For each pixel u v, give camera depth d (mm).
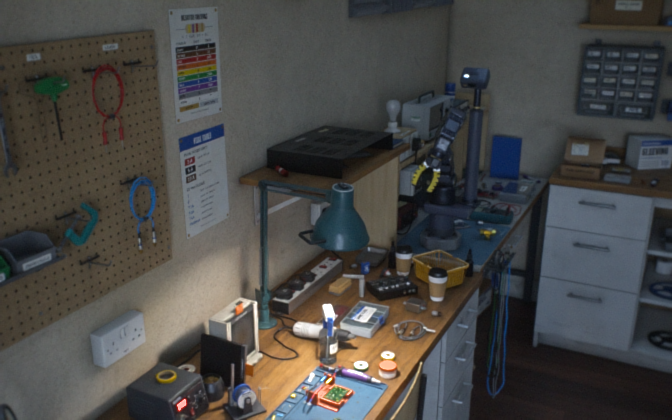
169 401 1673
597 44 3445
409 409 1799
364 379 1898
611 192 3118
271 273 2463
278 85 2312
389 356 2020
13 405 1531
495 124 3829
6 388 1507
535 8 3558
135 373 1883
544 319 3444
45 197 1493
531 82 3674
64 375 1653
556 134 3693
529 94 3697
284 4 2269
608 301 3269
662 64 3316
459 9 3737
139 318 1800
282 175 2200
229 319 1900
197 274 2067
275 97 2306
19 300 1474
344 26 2675
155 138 1776
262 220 2105
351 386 1891
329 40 2583
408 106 2997
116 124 1647
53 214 1520
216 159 2061
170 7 1786
